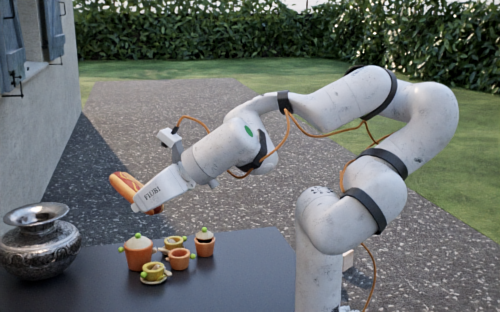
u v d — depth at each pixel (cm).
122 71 1217.3
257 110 100.4
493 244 314.8
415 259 295.3
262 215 358.4
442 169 464.2
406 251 305.2
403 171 95.5
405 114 100.6
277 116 699.0
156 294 120.4
